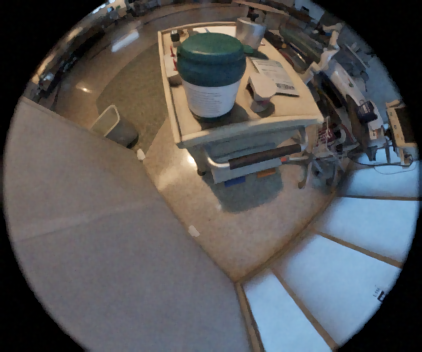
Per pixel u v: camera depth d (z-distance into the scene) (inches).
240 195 45.76
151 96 46.70
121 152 34.60
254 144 20.00
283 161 43.55
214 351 8.08
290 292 24.40
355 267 13.00
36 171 4.96
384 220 11.09
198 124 11.49
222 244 45.17
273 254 45.16
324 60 18.16
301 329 10.17
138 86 46.89
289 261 36.87
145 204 31.06
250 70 11.79
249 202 45.72
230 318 20.70
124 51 48.21
